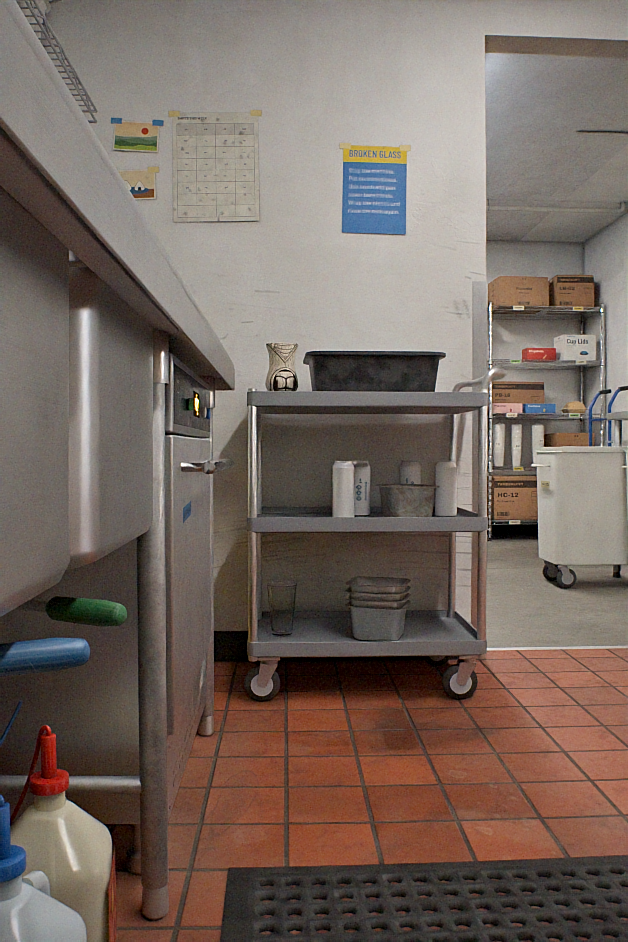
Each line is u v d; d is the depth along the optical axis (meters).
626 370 5.595
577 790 1.563
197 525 1.547
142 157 2.514
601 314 5.937
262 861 1.294
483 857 1.304
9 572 0.518
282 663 2.526
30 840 1.355
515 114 3.935
